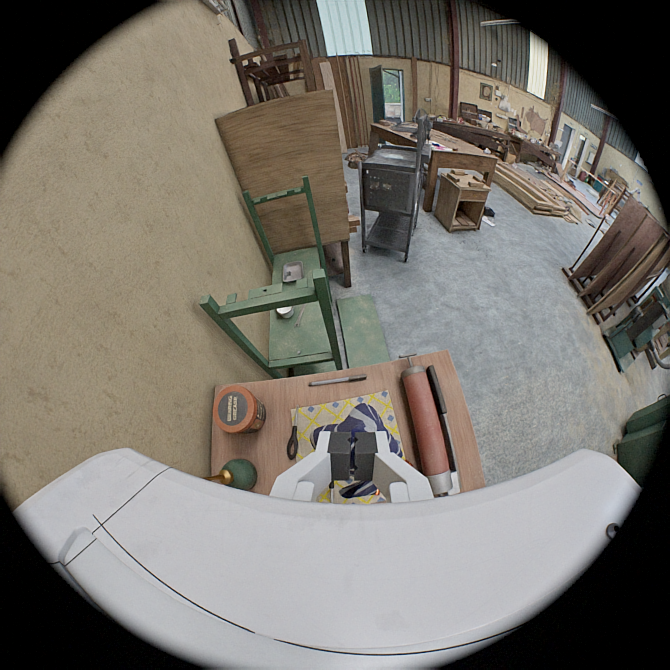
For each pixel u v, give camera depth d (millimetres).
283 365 880
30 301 111
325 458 75
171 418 366
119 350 273
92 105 114
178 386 415
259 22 1361
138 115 245
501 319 1367
